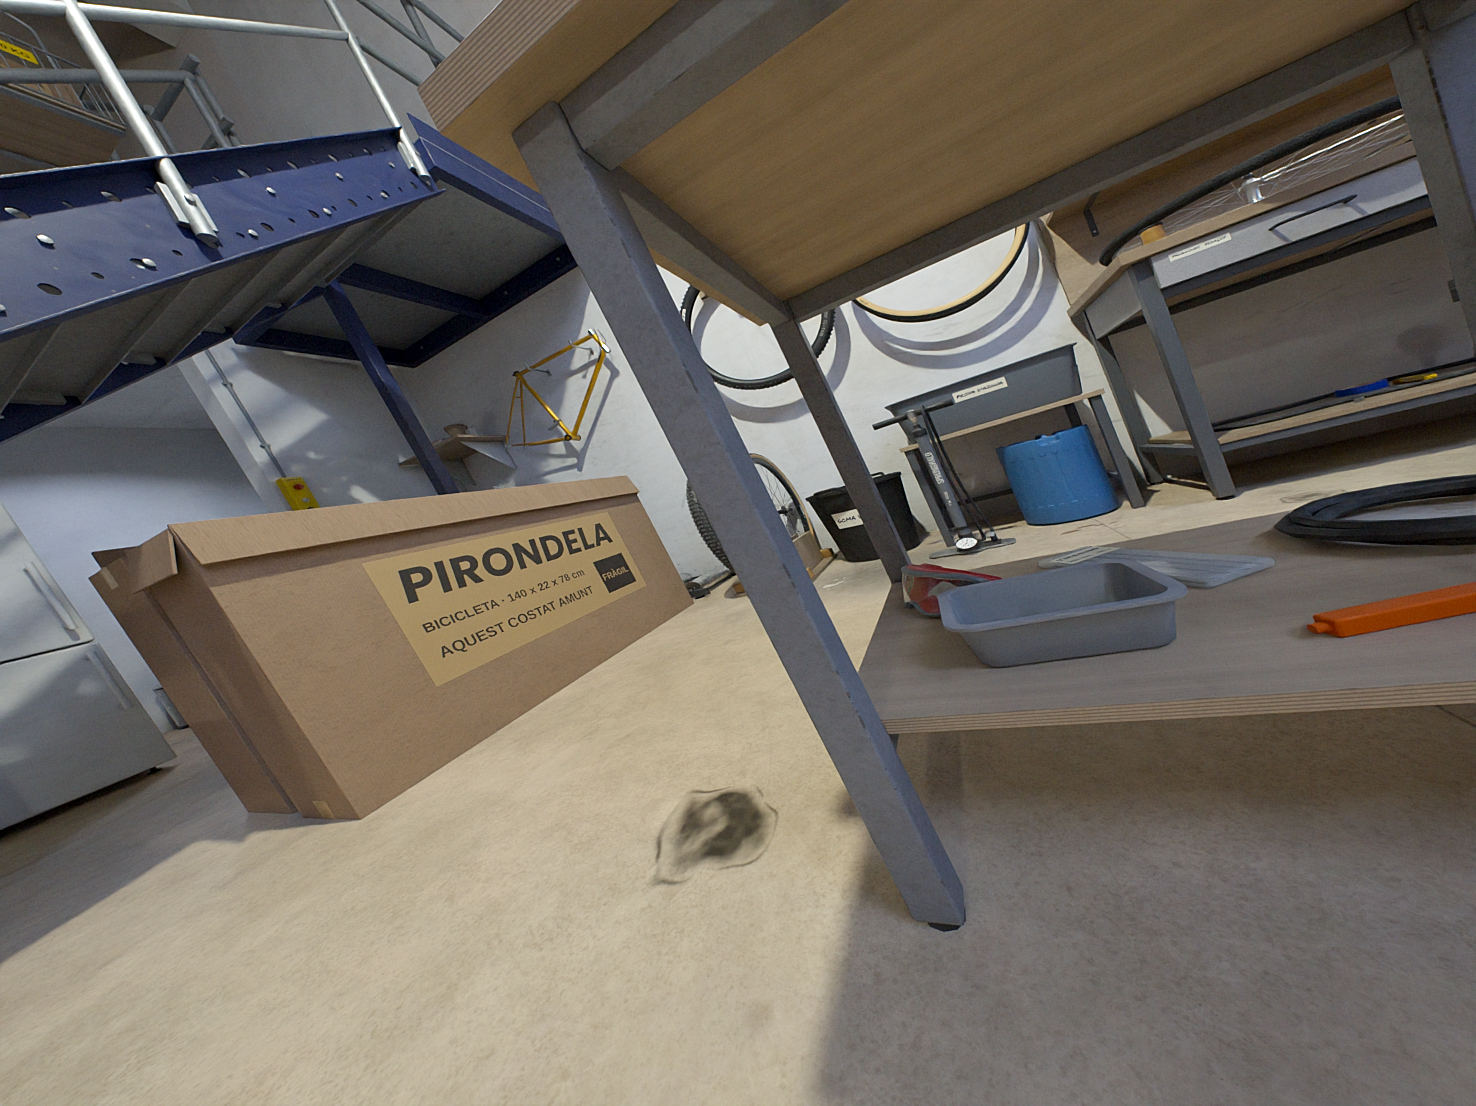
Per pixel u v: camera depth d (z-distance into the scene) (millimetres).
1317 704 296
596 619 1660
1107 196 1690
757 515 348
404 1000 490
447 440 2731
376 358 2078
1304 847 384
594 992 438
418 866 724
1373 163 1097
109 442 3340
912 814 382
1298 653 334
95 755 1798
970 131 476
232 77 2965
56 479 3085
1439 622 324
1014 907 404
